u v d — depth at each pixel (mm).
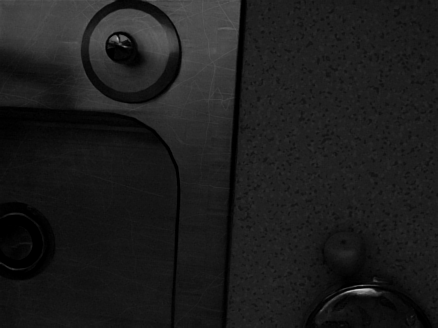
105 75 309
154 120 316
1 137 513
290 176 311
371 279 308
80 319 524
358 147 304
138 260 509
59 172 509
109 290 516
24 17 319
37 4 317
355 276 312
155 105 314
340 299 302
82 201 510
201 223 319
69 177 509
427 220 303
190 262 322
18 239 519
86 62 311
